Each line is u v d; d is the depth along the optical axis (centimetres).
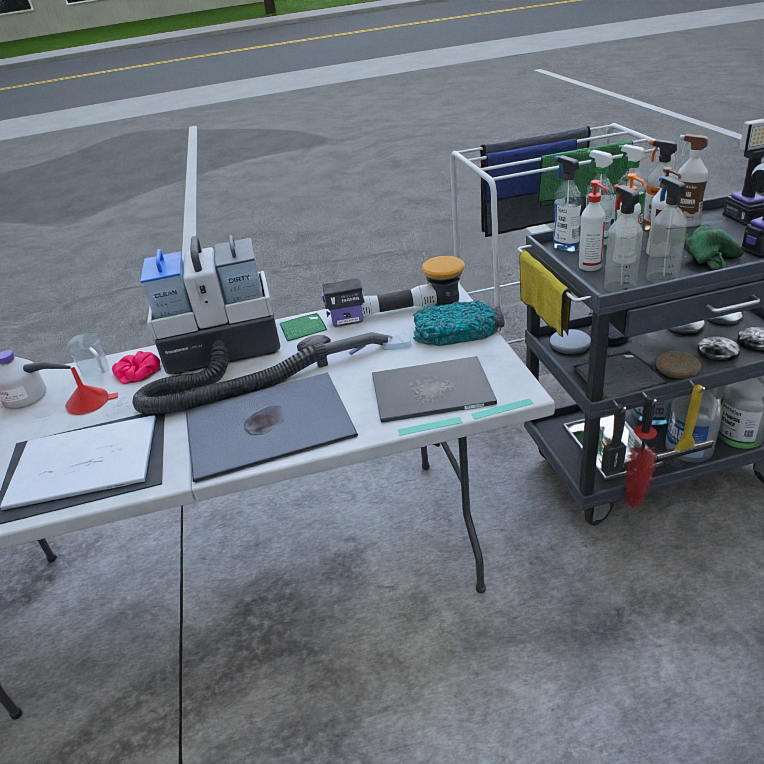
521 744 168.8
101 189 647.1
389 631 201.1
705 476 219.3
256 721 181.7
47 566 238.3
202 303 186.0
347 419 167.1
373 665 192.2
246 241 195.5
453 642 195.6
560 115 689.0
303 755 172.6
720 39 966.0
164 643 206.0
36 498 153.8
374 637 199.9
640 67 852.6
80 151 800.8
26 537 149.4
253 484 156.8
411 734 174.2
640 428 196.1
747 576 202.7
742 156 524.2
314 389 179.9
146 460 161.4
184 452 165.1
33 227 571.6
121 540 245.4
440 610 205.3
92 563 237.3
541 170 241.1
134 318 399.5
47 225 571.6
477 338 193.4
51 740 182.9
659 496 234.3
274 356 199.1
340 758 170.9
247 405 177.1
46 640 211.4
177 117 907.1
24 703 193.3
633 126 626.8
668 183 167.7
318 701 184.7
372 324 208.8
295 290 406.9
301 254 453.1
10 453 172.7
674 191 166.7
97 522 151.9
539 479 248.2
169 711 186.8
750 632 187.1
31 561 241.2
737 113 628.5
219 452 161.7
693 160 198.2
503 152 262.2
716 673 178.3
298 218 513.4
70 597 225.2
